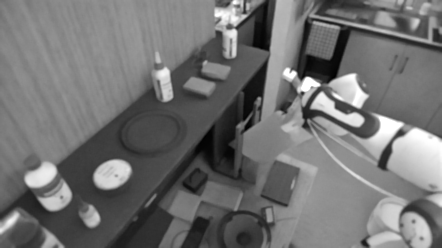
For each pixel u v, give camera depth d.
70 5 0.618
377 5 2.638
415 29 2.484
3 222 0.598
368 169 2.379
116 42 0.770
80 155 0.751
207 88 0.920
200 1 1.055
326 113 0.745
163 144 0.779
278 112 1.081
